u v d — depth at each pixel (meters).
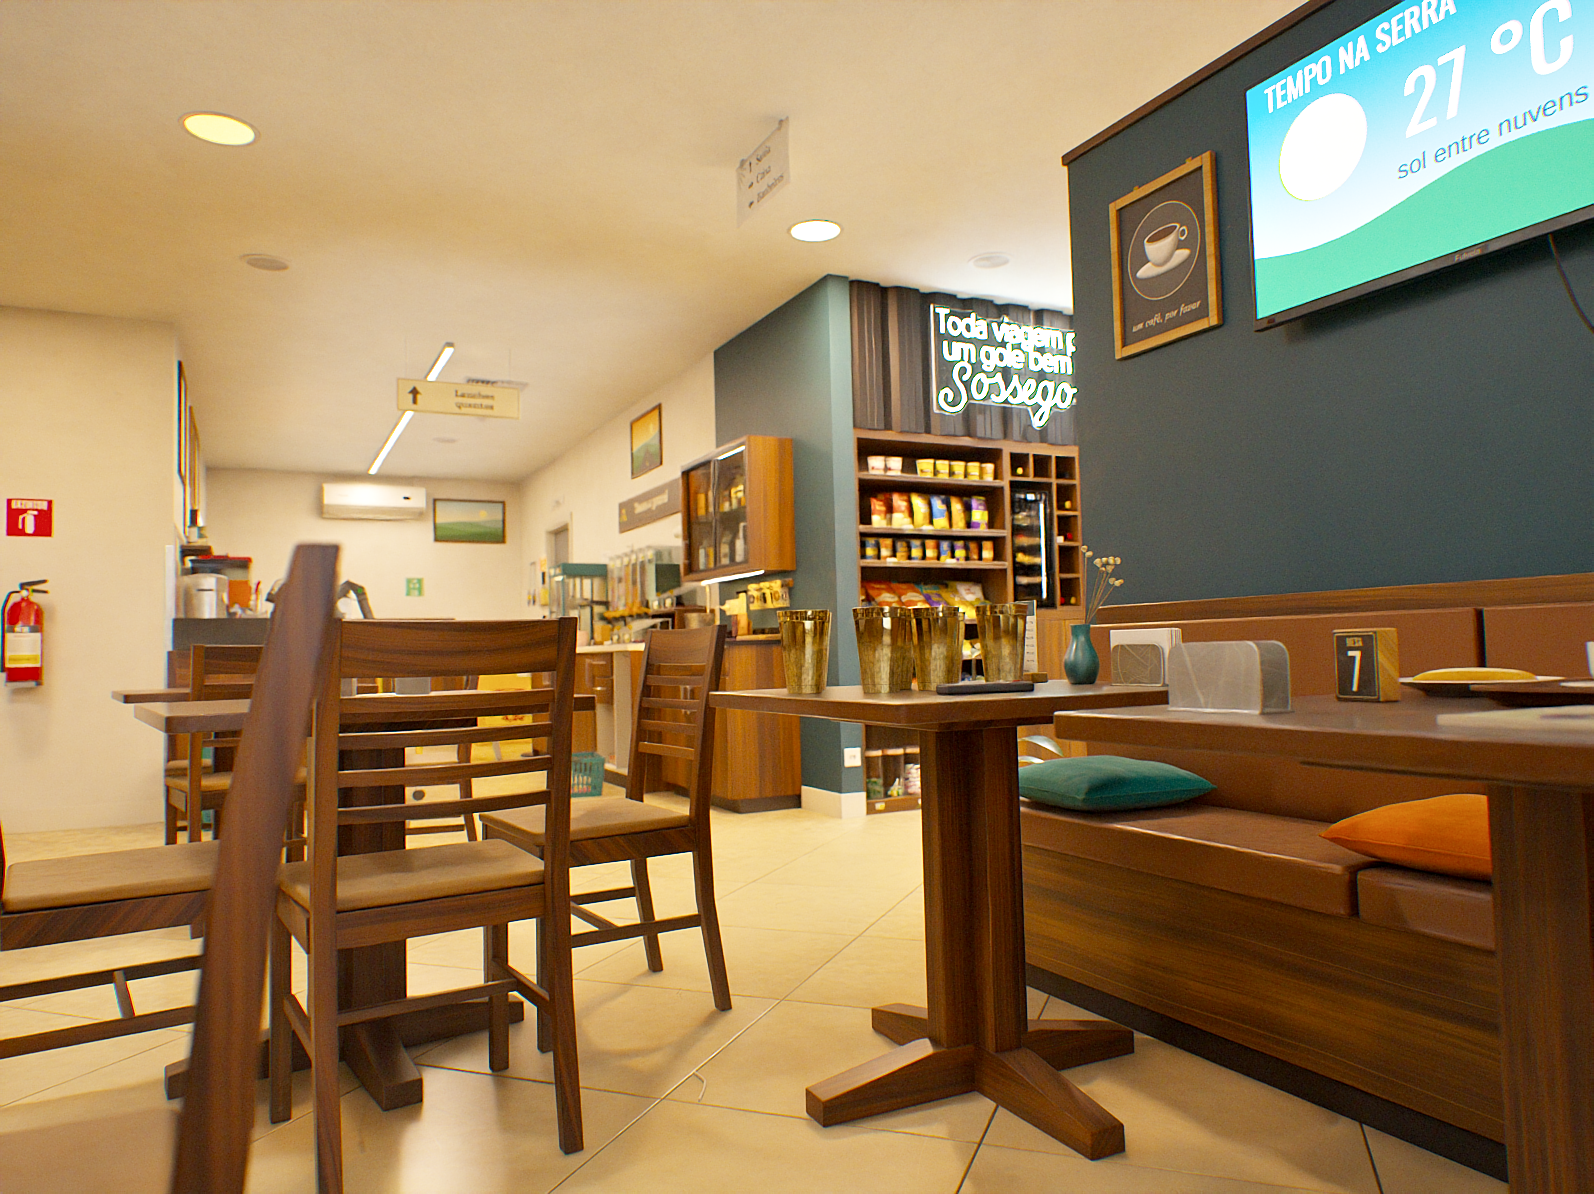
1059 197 4.622
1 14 3.147
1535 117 1.893
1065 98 3.787
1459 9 2.012
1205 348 2.646
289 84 3.567
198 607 5.999
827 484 5.486
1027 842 2.489
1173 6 3.255
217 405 7.923
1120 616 2.832
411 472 10.932
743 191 4.179
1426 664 2.036
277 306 5.770
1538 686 1.275
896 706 1.594
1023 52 3.487
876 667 1.983
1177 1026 2.214
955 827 2.039
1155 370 2.792
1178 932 2.146
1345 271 2.222
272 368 6.973
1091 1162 1.734
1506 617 1.905
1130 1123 1.872
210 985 0.587
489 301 5.777
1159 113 2.780
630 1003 2.587
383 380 7.339
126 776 5.772
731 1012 2.504
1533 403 1.970
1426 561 2.149
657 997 2.627
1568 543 1.918
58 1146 0.840
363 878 1.856
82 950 3.205
